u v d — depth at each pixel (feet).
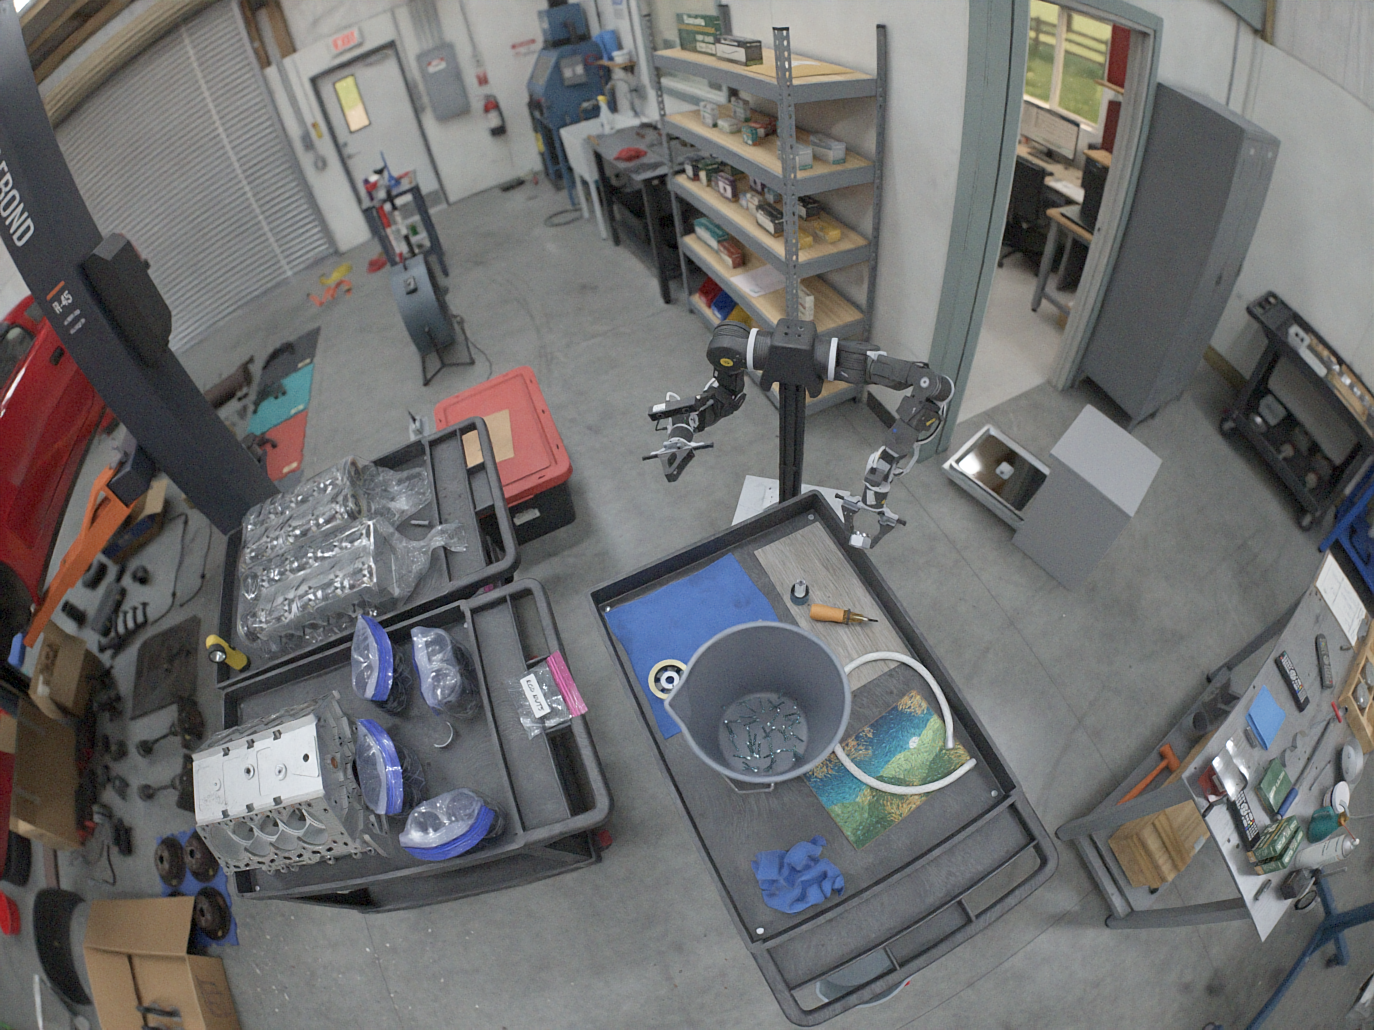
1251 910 1.911
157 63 8.124
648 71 10.658
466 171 17.004
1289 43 2.989
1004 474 7.598
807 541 4.922
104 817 5.560
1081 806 5.131
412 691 4.500
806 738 3.922
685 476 8.837
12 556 3.434
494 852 3.462
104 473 4.757
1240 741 2.569
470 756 4.122
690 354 10.543
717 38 5.855
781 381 4.454
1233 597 6.099
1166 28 3.573
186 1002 3.920
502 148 16.933
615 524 8.469
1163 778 4.601
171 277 13.633
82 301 3.514
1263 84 4.160
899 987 3.815
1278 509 6.722
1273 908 1.807
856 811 3.558
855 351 4.107
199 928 4.823
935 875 3.093
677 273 11.178
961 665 6.526
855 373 4.163
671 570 4.890
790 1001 2.661
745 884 3.368
